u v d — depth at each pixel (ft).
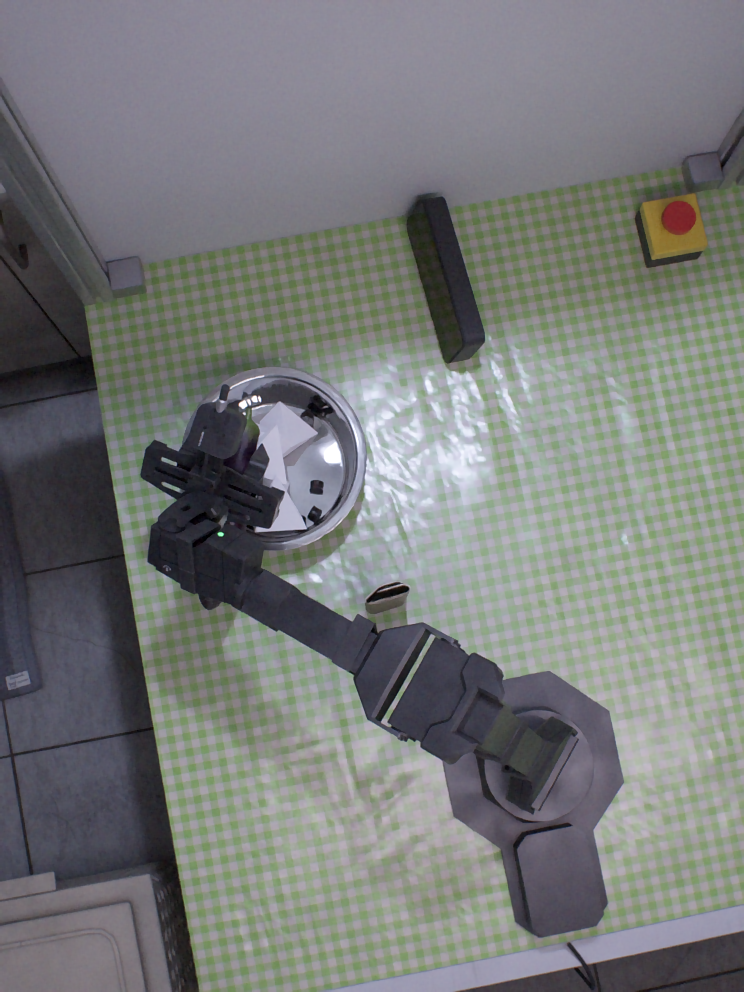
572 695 5.331
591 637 5.397
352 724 5.344
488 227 5.666
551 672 5.345
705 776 5.310
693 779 5.309
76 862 7.625
